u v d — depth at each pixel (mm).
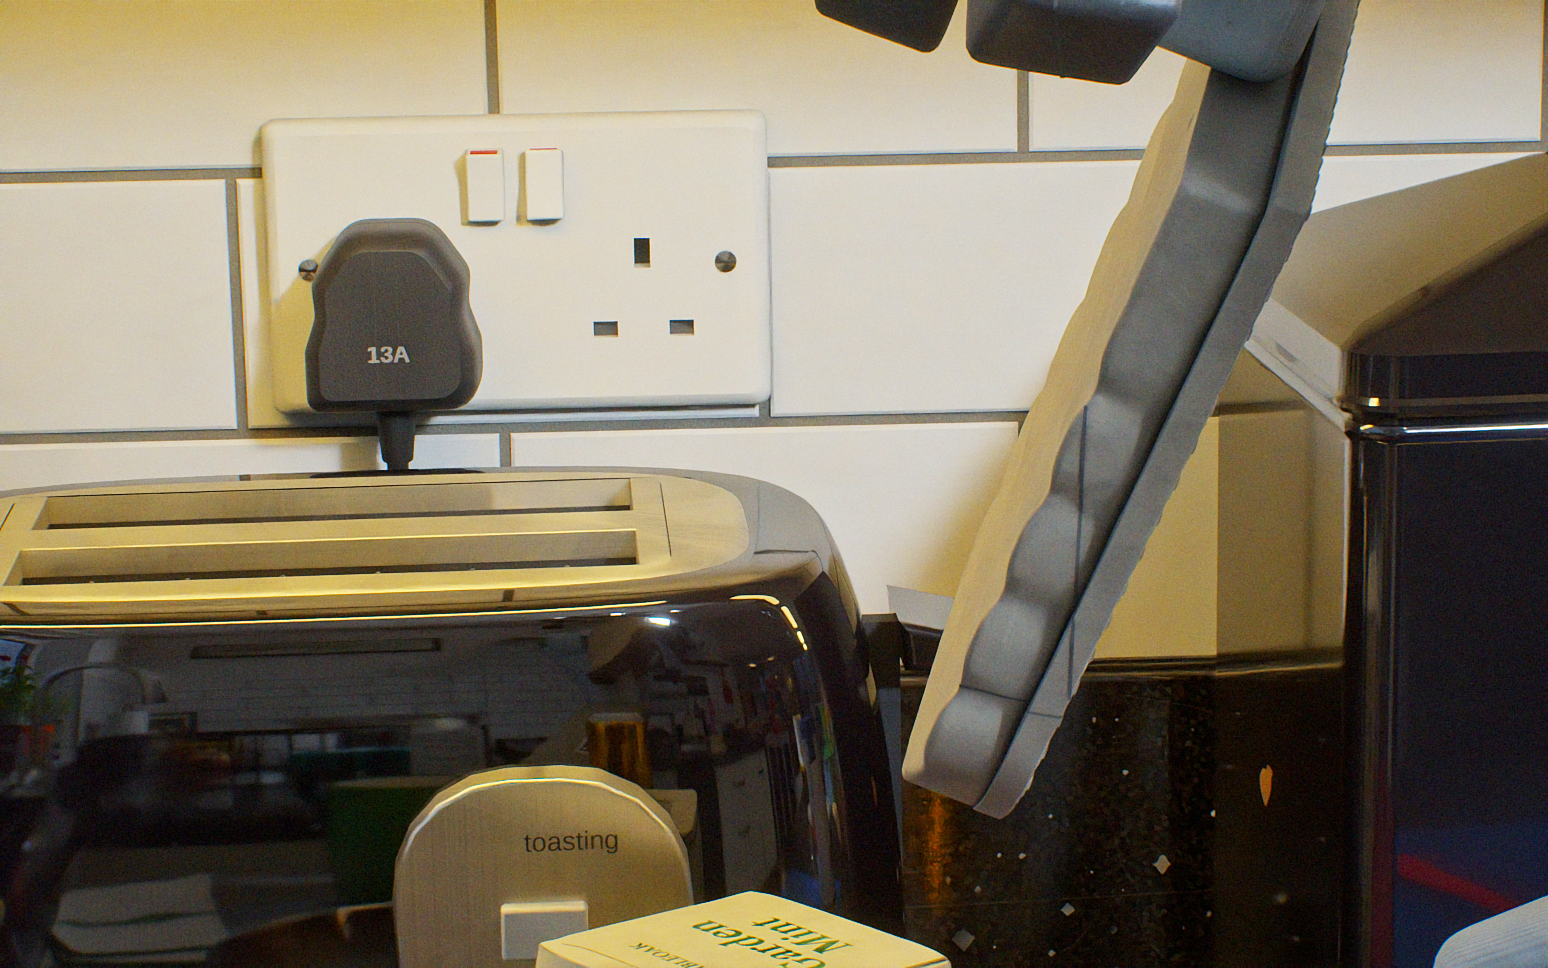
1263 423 1015
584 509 996
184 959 883
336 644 877
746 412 1130
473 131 1099
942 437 1134
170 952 883
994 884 1154
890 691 964
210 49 1100
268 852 880
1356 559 929
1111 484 618
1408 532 922
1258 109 596
